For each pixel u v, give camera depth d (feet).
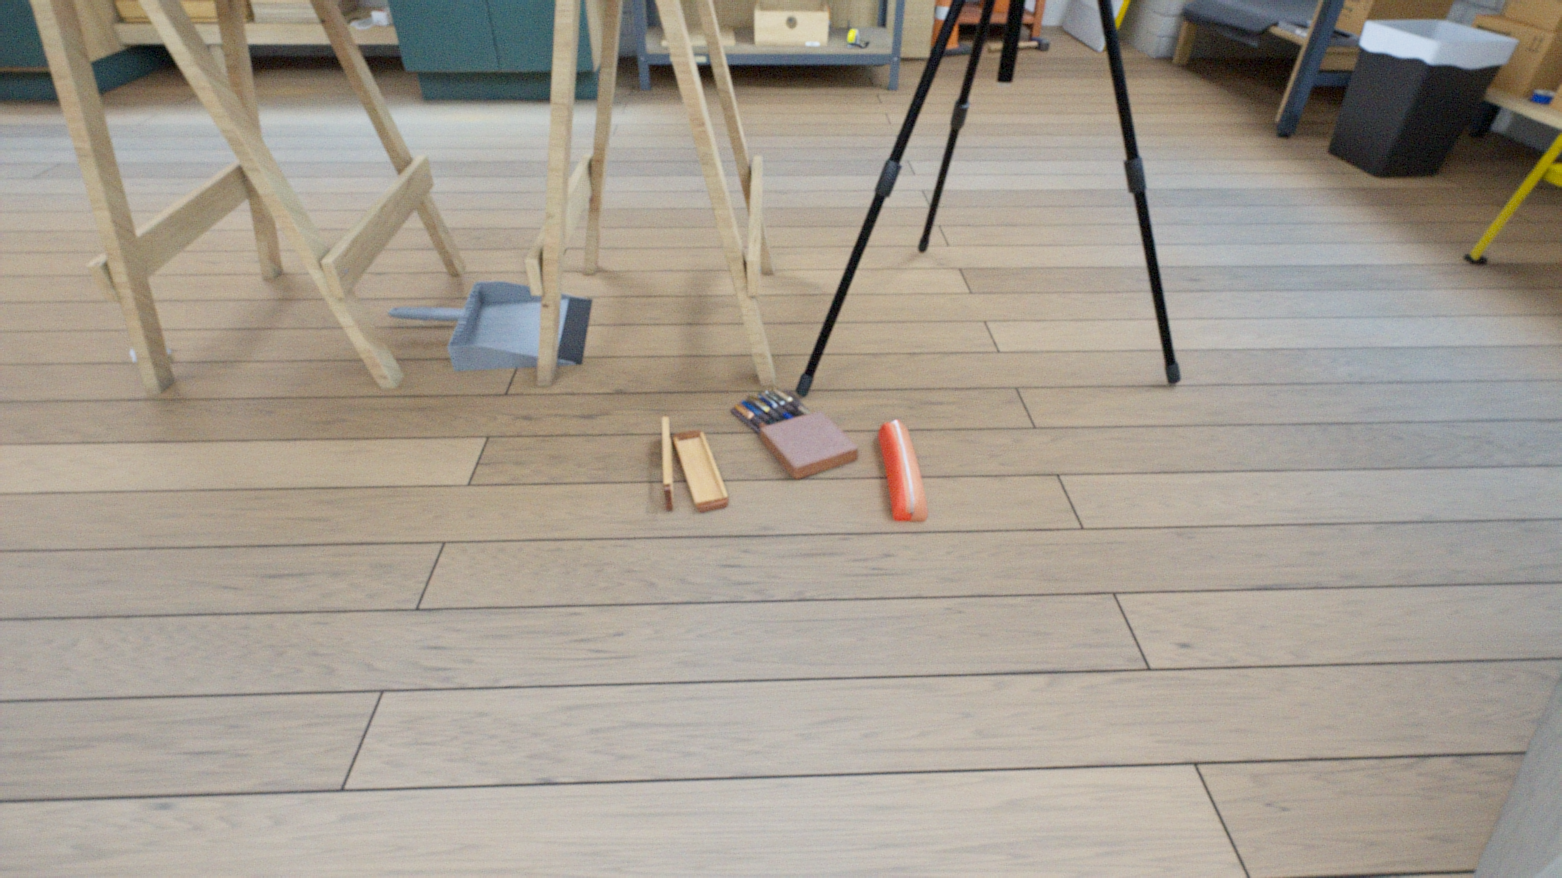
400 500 3.706
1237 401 4.411
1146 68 10.372
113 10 9.063
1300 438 4.151
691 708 2.857
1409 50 6.728
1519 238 6.201
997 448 4.059
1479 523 3.658
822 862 2.440
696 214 6.409
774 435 3.988
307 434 4.092
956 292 5.396
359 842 2.473
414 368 4.589
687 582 3.327
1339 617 3.216
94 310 5.081
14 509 3.632
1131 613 3.221
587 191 5.072
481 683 2.930
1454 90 6.759
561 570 3.373
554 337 4.294
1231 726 2.822
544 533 3.545
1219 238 6.143
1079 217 6.441
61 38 3.316
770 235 6.101
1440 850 2.488
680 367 4.626
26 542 3.469
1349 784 2.656
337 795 2.591
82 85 3.468
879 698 2.897
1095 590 3.315
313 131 7.975
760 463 3.945
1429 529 3.624
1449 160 7.634
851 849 2.472
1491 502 3.773
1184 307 5.262
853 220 6.346
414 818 2.534
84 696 2.870
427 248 5.856
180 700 2.861
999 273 5.629
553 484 3.806
